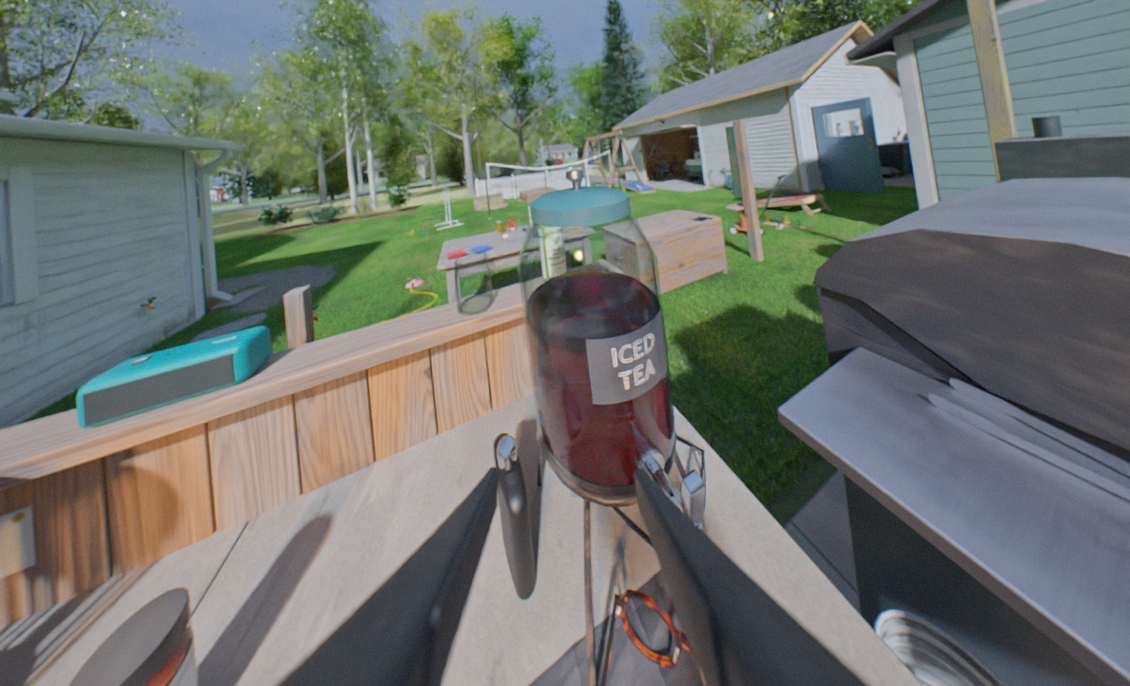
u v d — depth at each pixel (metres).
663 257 2.291
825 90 6.019
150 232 2.443
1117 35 1.899
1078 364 0.351
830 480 0.957
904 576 0.535
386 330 0.448
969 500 0.319
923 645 0.451
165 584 0.315
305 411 0.402
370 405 0.437
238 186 36.069
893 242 0.502
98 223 2.096
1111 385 0.332
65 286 1.893
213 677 0.250
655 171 11.474
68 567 0.312
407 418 0.450
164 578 0.321
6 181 1.683
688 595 0.054
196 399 0.339
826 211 4.060
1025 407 0.396
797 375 1.369
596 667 0.235
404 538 0.335
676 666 0.231
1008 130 1.728
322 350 0.413
